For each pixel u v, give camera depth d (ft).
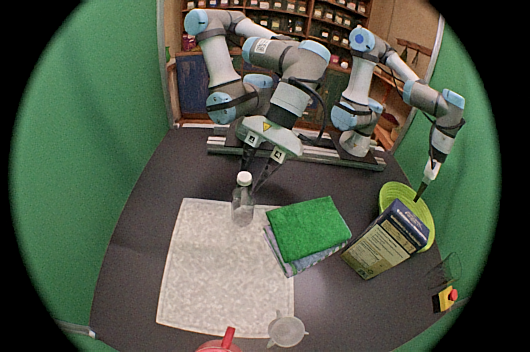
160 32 1.343
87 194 0.914
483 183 0.702
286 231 1.261
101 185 1.079
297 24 5.125
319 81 0.848
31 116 0.334
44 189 0.502
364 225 1.507
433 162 0.860
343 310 0.975
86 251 0.843
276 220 1.321
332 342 0.804
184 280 1.068
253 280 1.130
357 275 1.169
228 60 1.247
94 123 0.914
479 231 0.672
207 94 6.307
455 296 0.608
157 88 1.754
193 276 1.100
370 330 0.822
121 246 1.149
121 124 1.257
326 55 0.809
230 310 0.966
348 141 2.008
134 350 0.608
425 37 2.663
